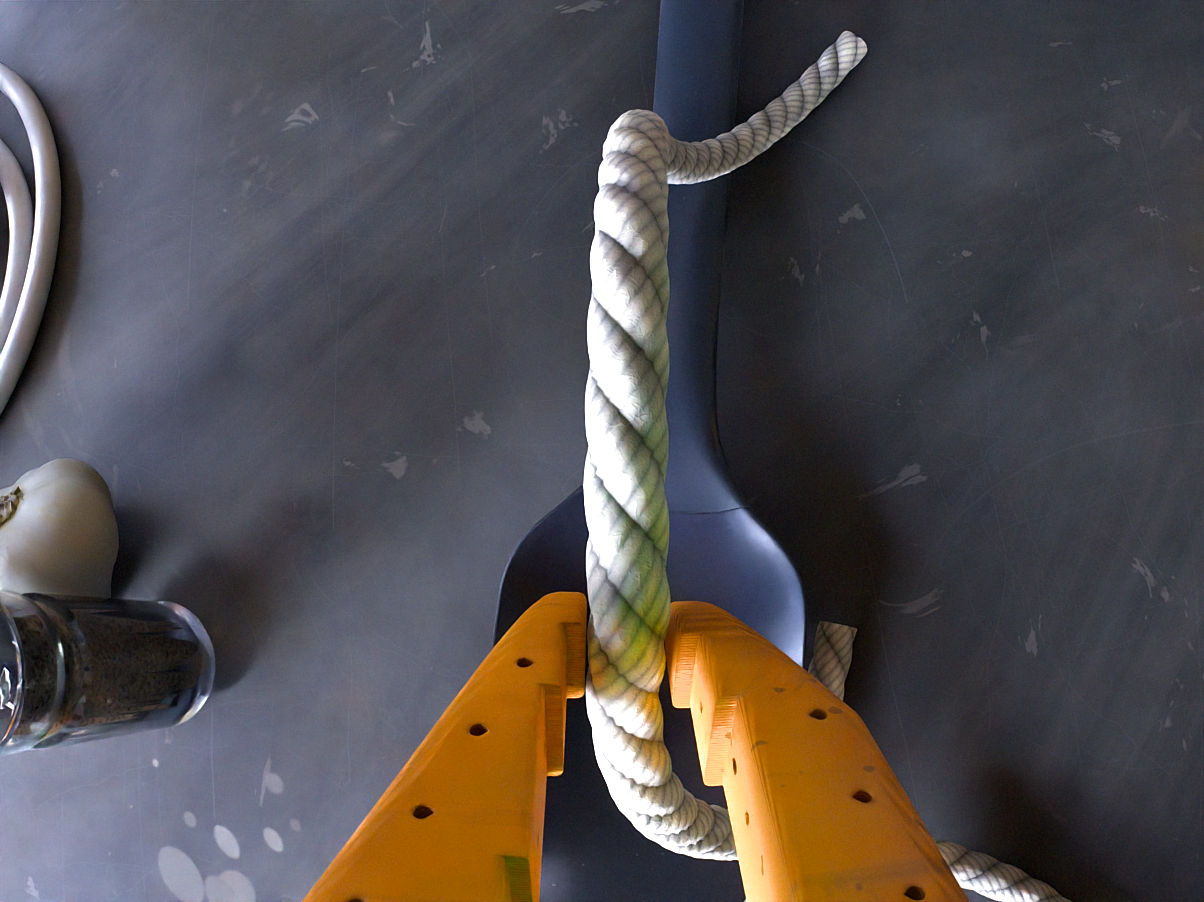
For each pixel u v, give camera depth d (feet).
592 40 0.733
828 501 0.633
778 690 0.258
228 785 0.625
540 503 0.651
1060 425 0.629
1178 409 0.623
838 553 0.624
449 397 0.674
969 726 0.590
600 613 0.279
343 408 0.680
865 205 0.679
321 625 0.645
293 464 0.674
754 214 0.685
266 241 0.718
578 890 0.511
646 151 0.329
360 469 0.668
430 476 0.662
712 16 0.667
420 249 0.703
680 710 0.587
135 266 0.727
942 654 0.603
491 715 0.246
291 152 0.735
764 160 0.694
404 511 0.658
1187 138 0.670
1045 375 0.638
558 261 0.690
